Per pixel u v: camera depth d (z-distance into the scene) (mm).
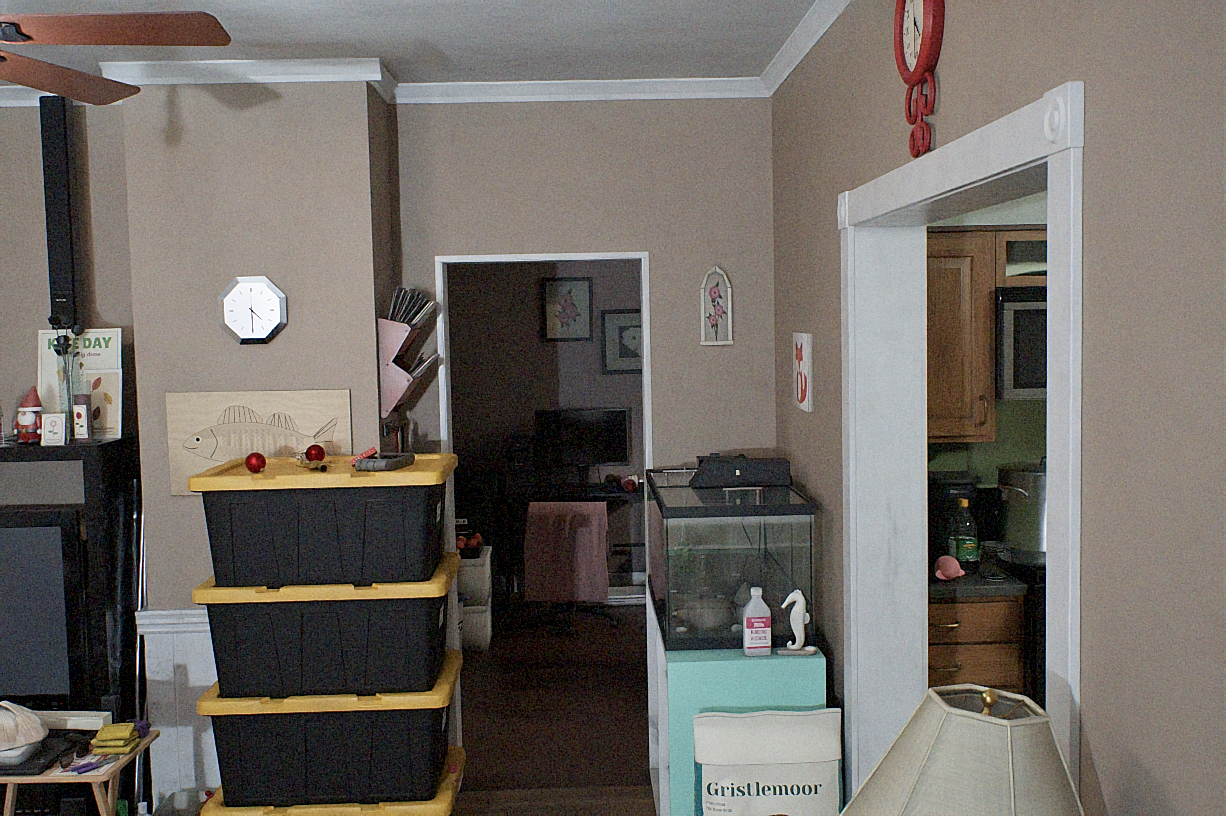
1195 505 1448
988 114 2140
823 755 3283
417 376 4276
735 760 3271
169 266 4051
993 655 4035
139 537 4268
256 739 3643
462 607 6388
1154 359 1543
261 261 4058
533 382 8010
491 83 4407
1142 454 1582
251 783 3663
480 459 8037
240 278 4036
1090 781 1772
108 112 4351
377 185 4196
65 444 3957
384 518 3610
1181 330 1472
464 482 7518
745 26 3657
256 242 4053
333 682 3653
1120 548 1654
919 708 1681
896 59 2599
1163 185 1508
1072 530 1782
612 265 7969
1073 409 1769
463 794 4617
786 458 4354
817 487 3789
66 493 4444
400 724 3650
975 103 2208
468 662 6421
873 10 2940
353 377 4094
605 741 5165
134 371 4419
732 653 3496
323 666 3645
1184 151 1454
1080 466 1776
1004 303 4170
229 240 4050
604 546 6847
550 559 6868
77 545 4161
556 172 4488
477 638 6604
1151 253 1544
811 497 3893
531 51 3929
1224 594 1387
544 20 3531
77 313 4198
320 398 4077
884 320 3214
